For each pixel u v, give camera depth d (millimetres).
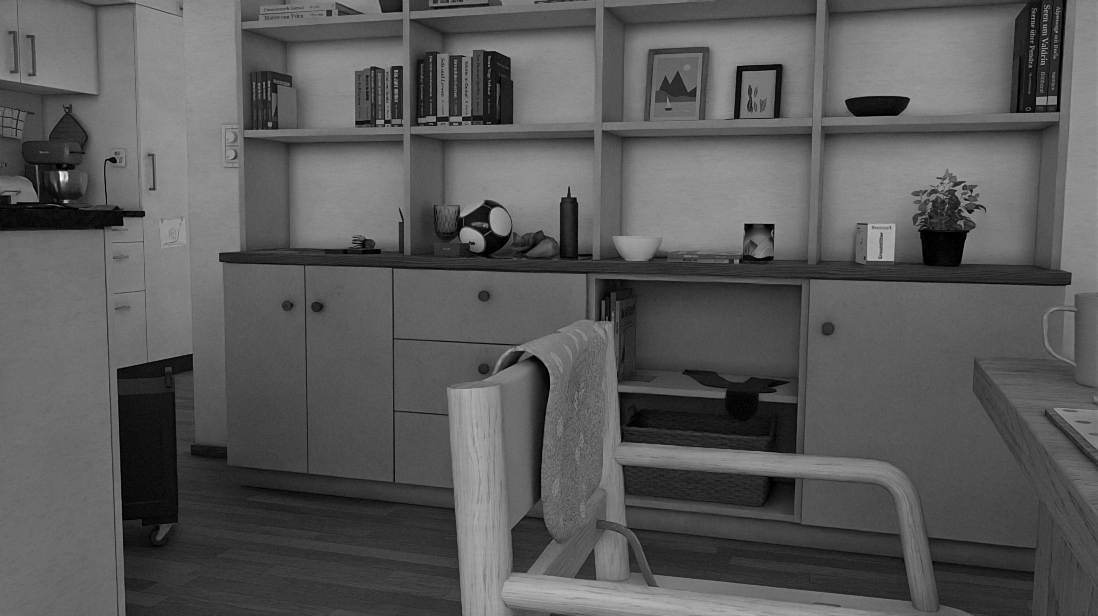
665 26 2955
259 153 3236
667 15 2853
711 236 2971
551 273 2765
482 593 562
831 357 2547
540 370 667
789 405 2937
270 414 3100
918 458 2503
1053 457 620
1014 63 2573
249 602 2266
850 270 2508
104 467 1857
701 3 2688
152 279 5154
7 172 5012
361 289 2957
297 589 2346
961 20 2702
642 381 2833
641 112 3002
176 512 2632
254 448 3131
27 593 1695
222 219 3509
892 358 2500
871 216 2823
